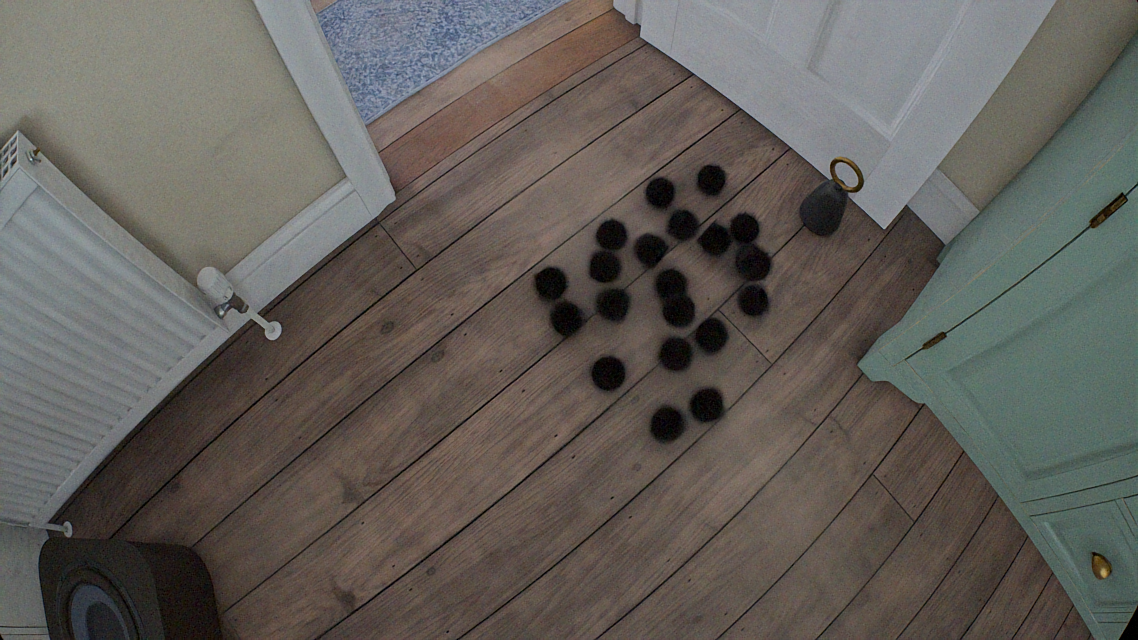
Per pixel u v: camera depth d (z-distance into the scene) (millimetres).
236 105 774
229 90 743
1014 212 693
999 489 851
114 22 503
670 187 1189
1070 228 476
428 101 1356
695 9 1187
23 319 552
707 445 1035
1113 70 504
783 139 1275
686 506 994
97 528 958
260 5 654
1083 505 636
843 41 937
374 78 1391
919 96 871
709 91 1349
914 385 944
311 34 768
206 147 785
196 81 683
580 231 1206
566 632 913
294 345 1126
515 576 954
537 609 930
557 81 1367
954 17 699
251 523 985
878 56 893
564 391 1081
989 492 955
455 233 1211
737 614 911
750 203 1224
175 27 588
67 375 687
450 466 1032
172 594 776
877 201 1149
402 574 955
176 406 1076
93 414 791
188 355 918
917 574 908
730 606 918
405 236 1213
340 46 1451
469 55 1402
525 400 1076
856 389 1062
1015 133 839
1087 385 553
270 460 1035
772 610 909
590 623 918
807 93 1109
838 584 917
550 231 1207
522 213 1225
